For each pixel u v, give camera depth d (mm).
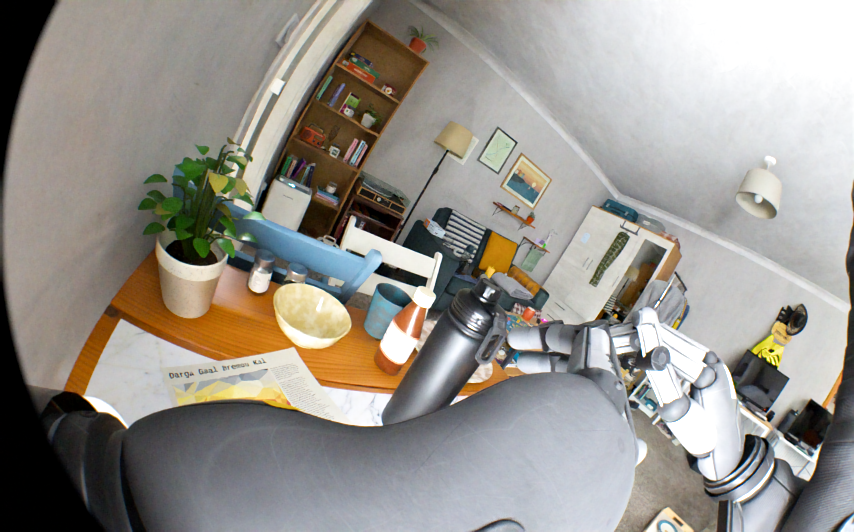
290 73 1291
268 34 379
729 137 1405
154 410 92
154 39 88
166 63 130
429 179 2466
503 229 3366
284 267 1570
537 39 1785
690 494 1200
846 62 349
